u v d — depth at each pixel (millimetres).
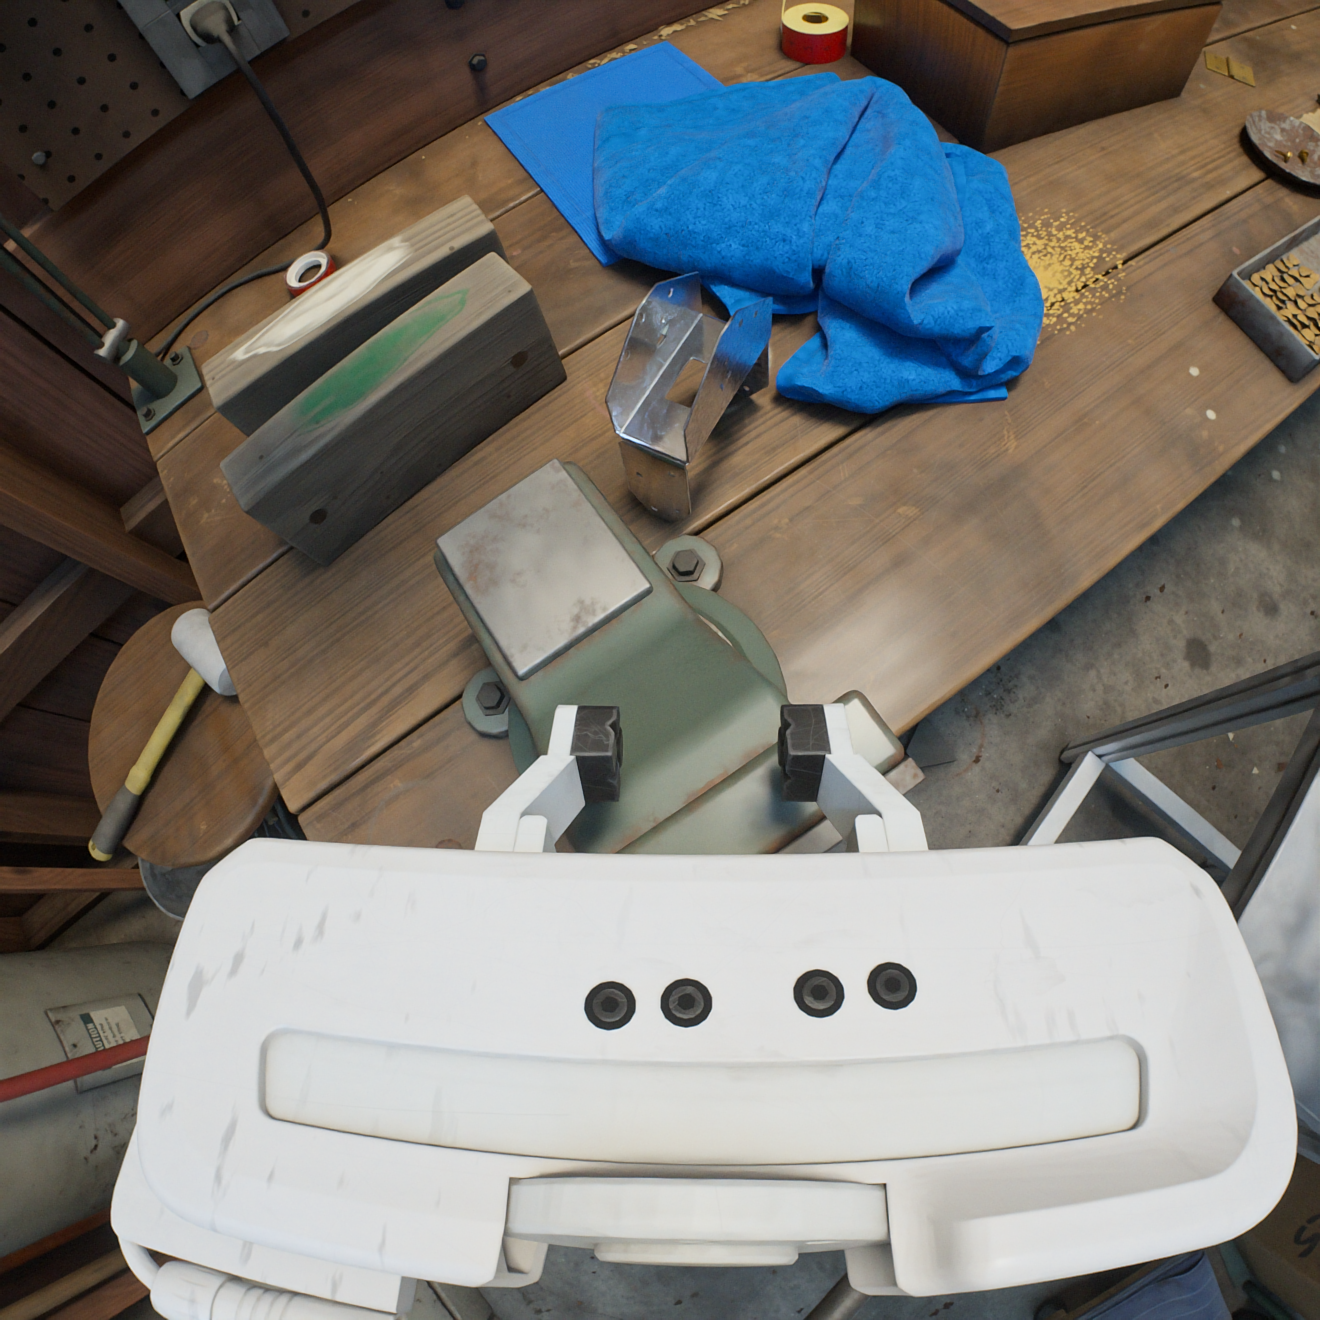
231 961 112
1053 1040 96
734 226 388
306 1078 100
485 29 455
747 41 511
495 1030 104
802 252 377
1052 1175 79
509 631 280
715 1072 100
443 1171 88
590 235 465
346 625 421
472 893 122
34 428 593
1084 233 421
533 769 153
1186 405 382
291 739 409
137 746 733
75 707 966
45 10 260
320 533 404
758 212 381
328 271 487
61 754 1026
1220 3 352
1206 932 102
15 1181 651
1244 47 457
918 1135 90
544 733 260
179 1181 85
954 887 117
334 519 403
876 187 358
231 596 444
